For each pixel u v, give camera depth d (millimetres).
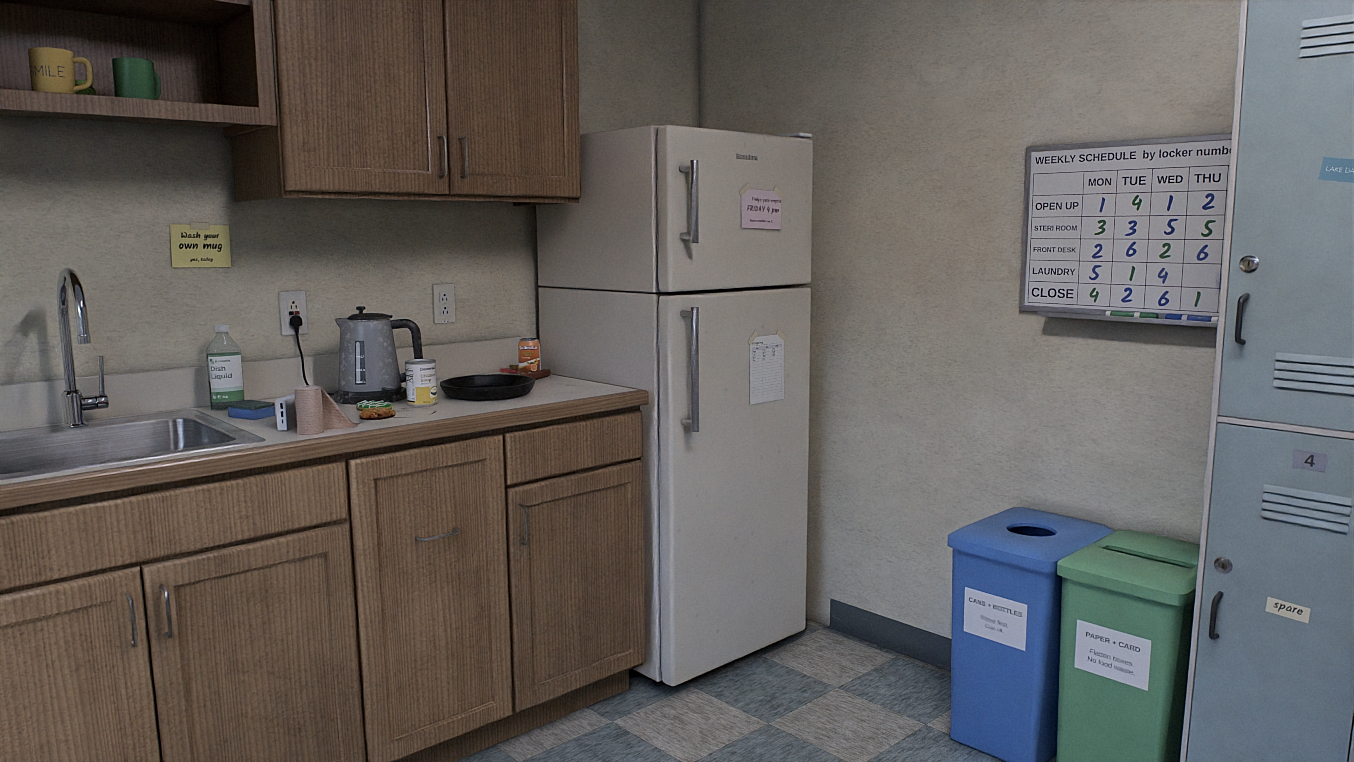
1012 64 2576
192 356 2381
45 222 2133
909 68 2810
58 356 2180
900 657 3029
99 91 2171
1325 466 1746
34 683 1702
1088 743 2239
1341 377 1712
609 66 3165
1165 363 2370
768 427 2907
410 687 2236
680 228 2572
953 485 2857
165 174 2292
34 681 1702
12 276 2101
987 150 2659
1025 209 2580
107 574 1767
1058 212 2517
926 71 2770
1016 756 2388
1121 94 2376
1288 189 1742
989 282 2699
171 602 1844
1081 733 2249
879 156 2921
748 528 2895
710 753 2473
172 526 1833
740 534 2873
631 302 2692
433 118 2391
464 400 2463
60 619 1721
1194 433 2337
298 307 2542
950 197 2759
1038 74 2527
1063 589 2239
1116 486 2495
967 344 2772
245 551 1933
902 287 2913
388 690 2197
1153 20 2300
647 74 3279
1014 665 2357
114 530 1763
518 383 2632
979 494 2796
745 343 2796
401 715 2227
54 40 2099
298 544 2007
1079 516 2578
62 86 1912
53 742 1733
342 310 2635
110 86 2185
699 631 2796
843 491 3167
